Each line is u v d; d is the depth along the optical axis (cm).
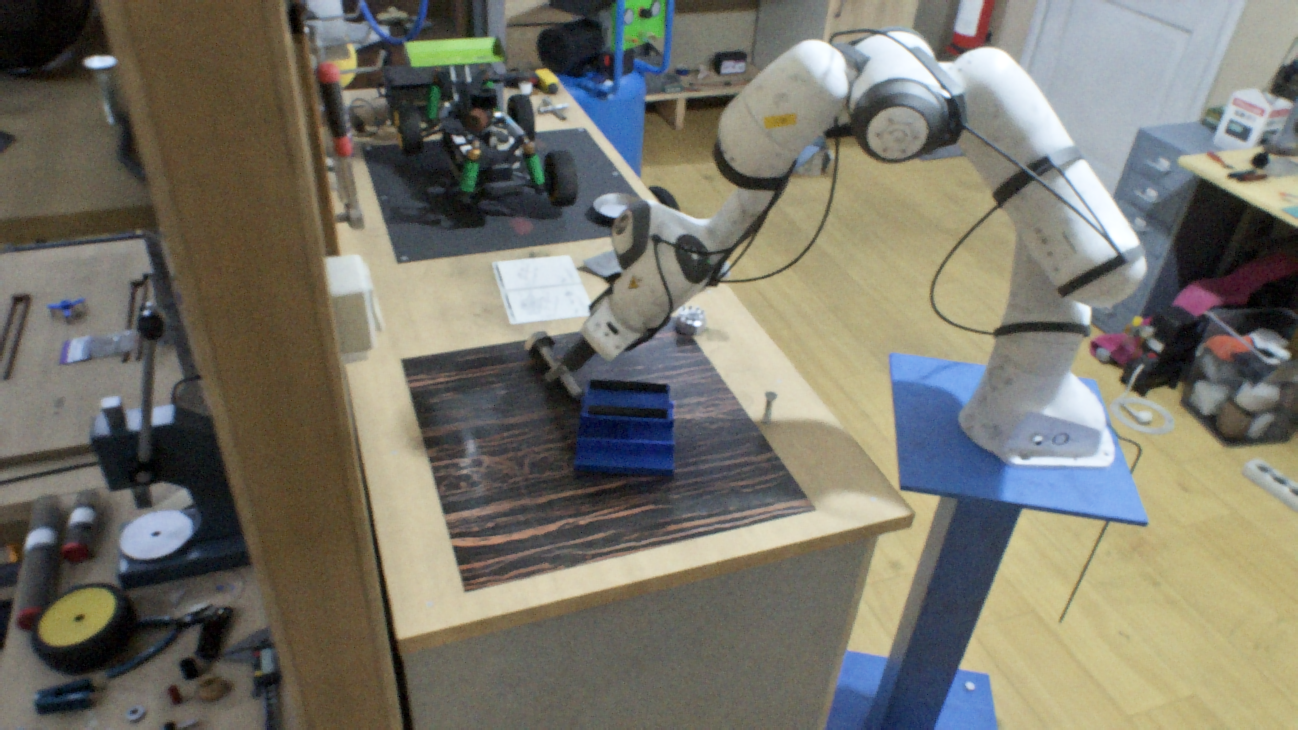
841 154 450.6
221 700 113.4
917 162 447.4
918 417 147.4
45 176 70.4
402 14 411.6
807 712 155.5
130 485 120.0
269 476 77.4
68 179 70.2
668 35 321.8
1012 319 133.0
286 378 72.8
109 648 115.0
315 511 81.1
